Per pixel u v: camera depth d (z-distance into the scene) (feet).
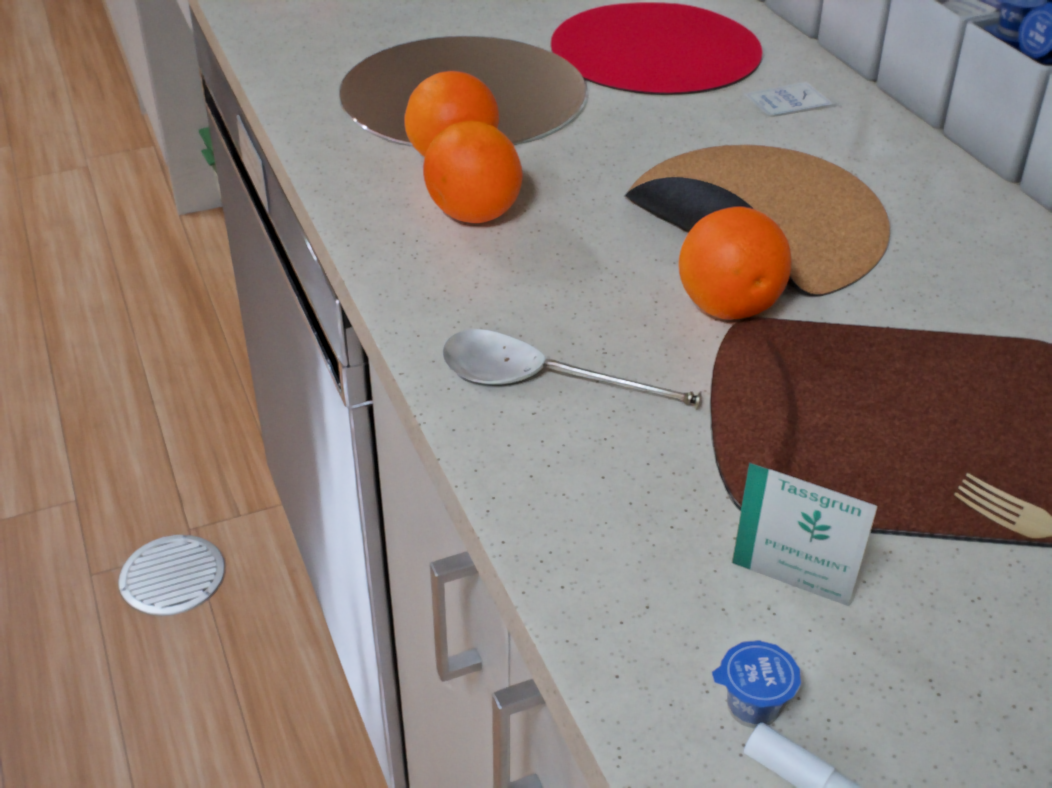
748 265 2.537
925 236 2.970
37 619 5.600
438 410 2.453
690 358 2.592
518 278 2.809
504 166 2.840
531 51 3.714
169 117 7.811
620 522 2.223
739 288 2.555
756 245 2.540
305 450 4.350
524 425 2.422
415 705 3.833
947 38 3.242
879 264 2.873
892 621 2.054
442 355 2.589
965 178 3.188
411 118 3.089
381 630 3.892
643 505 2.257
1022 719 1.904
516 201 3.066
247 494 6.243
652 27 3.858
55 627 5.567
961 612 2.070
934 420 2.429
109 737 5.124
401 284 2.785
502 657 2.573
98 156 8.870
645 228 2.978
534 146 3.282
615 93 3.528
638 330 2.664
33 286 7.616
